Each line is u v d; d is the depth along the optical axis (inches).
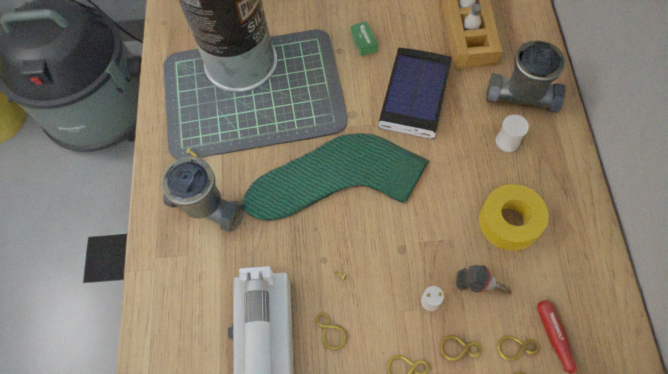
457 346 24.04
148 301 25.37
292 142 28.47
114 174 66.41
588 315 24.36
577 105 28.71
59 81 54.56
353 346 24.20
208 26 25.12
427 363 23.80
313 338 24.41
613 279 24.96
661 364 23.45
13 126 68.10
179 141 28.60
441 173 27.43
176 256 26.20
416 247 25.93
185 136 28.71
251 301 22.29
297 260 25.89
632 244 25.43
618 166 26.09
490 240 25.77
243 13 24.99
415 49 29.48
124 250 62.38
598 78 27.30
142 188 27.72
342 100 29.24
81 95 55.70
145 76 30.51
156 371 24.09
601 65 26.89
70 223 64.03
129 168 66.67
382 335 24.35
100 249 62.54
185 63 30.61
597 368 23.45
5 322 59.61
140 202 27.41
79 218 64.25
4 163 67.61
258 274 22.76
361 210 26.79
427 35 30.91
